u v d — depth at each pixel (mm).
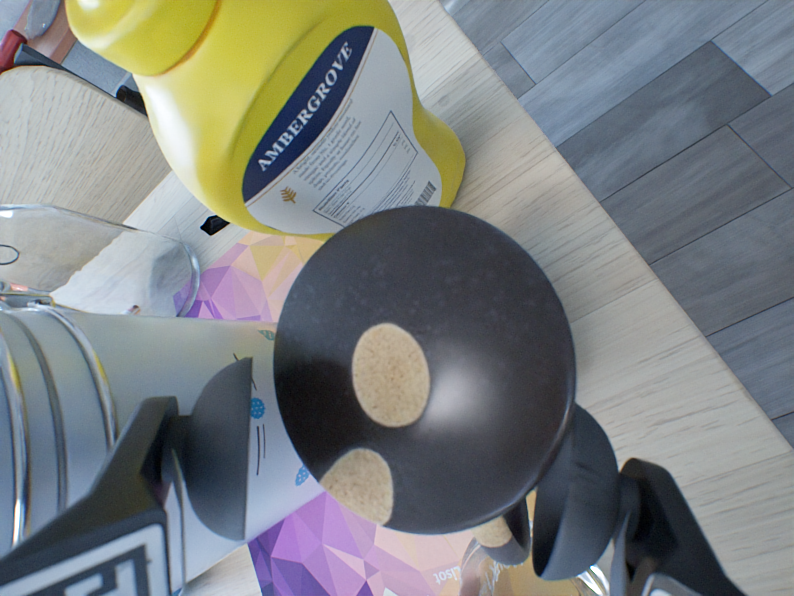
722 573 55
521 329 74
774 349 690
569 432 99
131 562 50
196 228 324
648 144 814
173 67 86
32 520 74
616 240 180
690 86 791
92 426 89
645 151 815
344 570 226
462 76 226
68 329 104
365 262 91
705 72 781
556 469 102
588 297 183
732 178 743
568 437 99
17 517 72
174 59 84
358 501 86
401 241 88
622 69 852
